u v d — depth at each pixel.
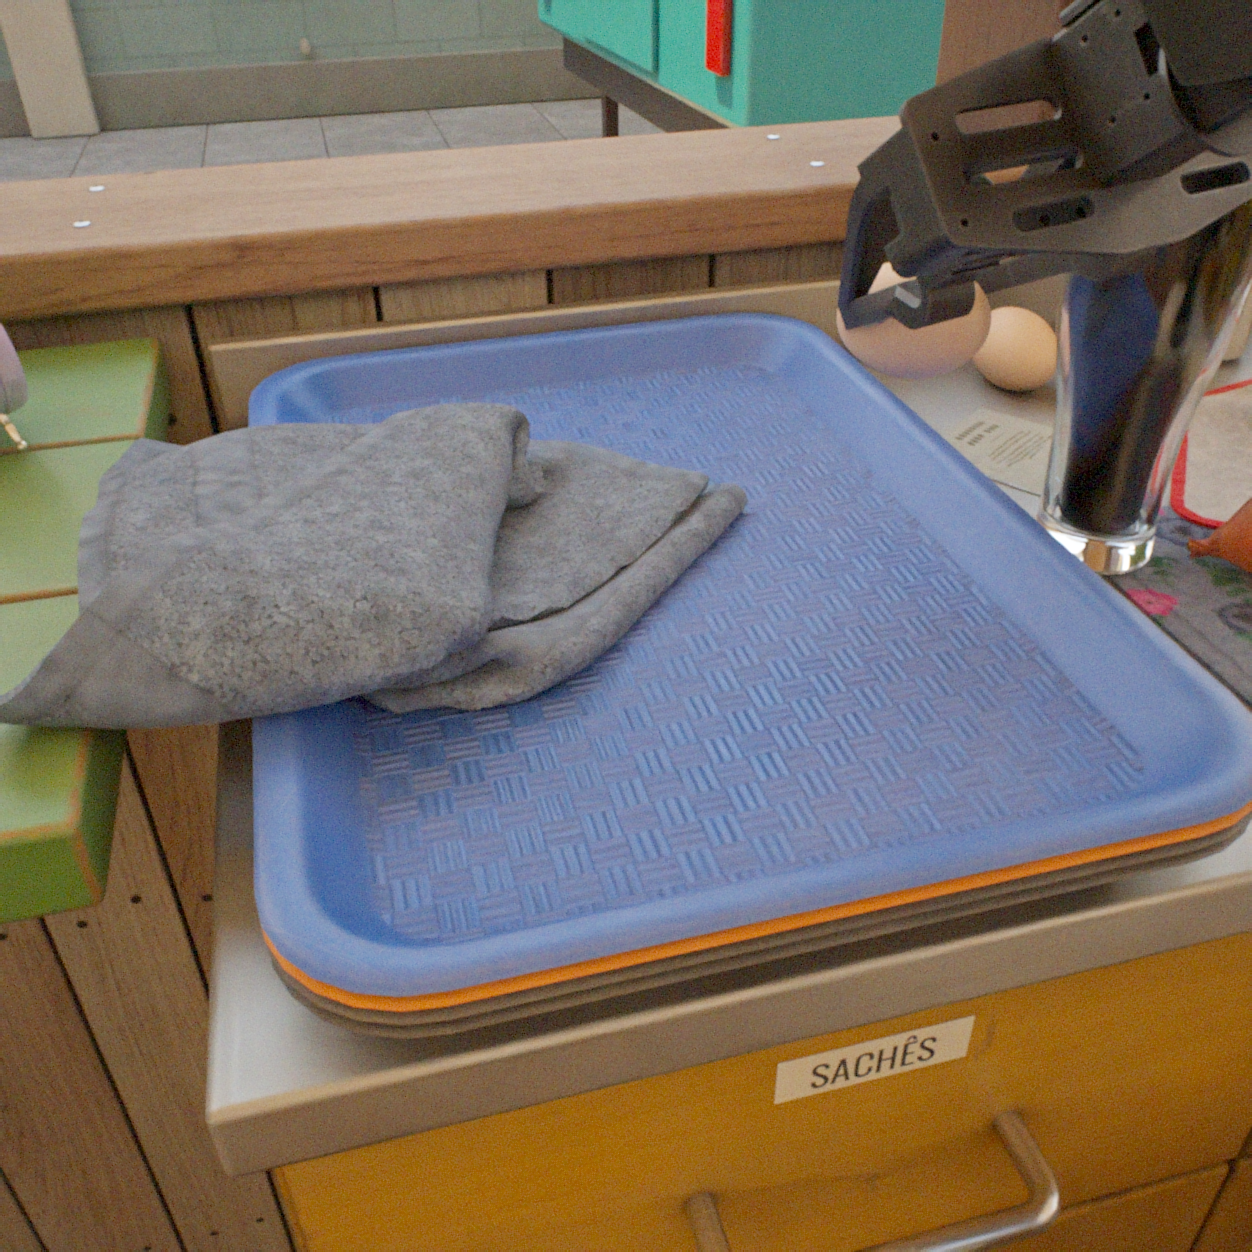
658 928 0.307
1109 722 0.403
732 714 0.412
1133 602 0.500
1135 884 0.371
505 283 0.684
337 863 0.342
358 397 0.625
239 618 0.363
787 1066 0.384
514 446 0.508
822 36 2.576
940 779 0.383
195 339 0.667
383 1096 0.321
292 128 5.401
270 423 0.564
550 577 0.461
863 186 0.339
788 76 2.600
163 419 0.603
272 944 0.313
